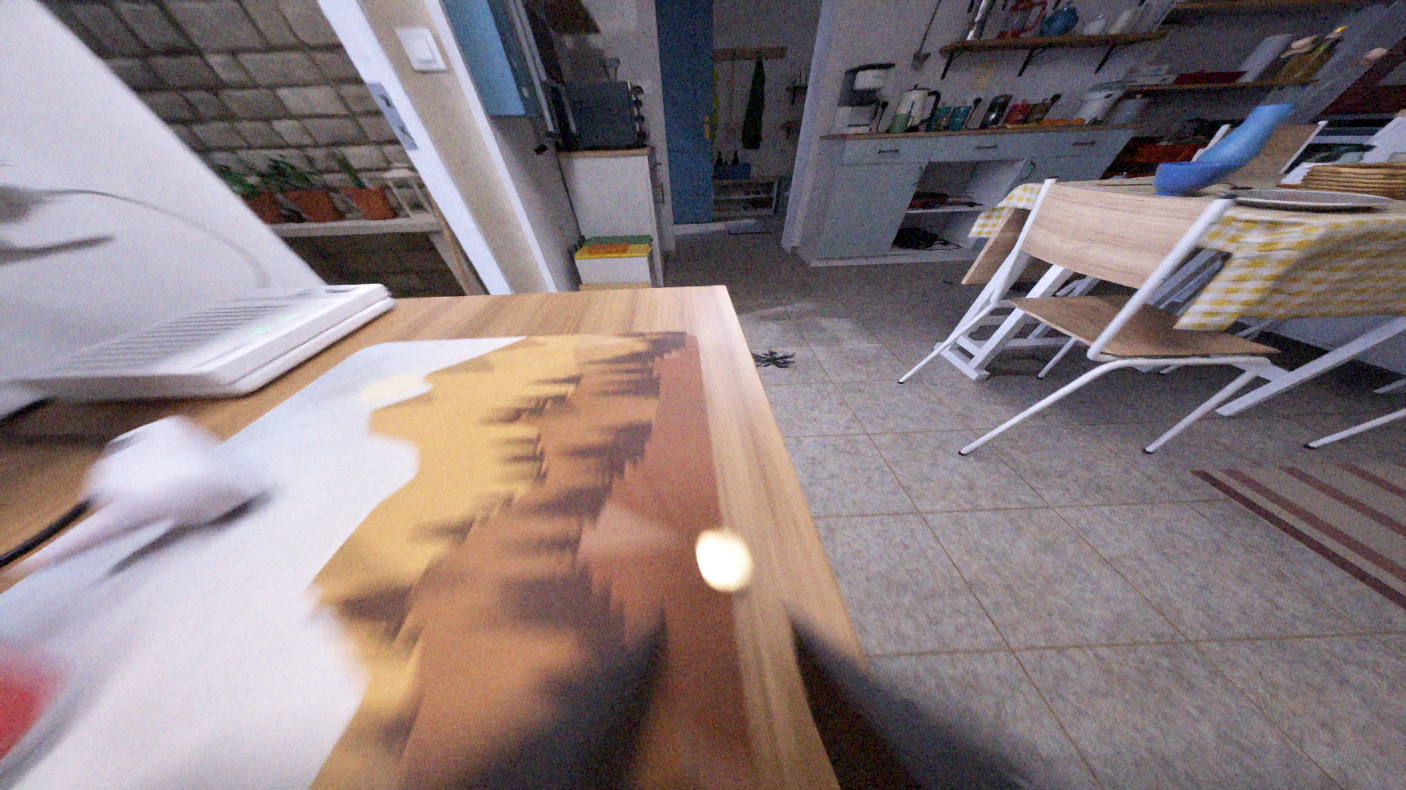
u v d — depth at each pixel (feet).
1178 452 3.356
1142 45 6.303
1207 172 2.421
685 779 0.321
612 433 0.703
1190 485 3.051
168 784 0.329
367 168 5.245
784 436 3.708
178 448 0.525
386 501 0.585
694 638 0.411
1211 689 1.960
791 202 8.858
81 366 0.799
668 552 0.497
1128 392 4.124
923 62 6.380
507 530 0.534
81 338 0.975
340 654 0.409
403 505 0.578
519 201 3.790
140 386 0.799
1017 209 3.553
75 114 0.992
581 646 0.408
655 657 0.265
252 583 0.481
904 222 8.674
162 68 4.316
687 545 0.505
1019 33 5.816
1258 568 2.475
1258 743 1.786
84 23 4.031
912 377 4.510
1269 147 4.227
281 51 4.266
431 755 0.339
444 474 0.629
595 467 0.631
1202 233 1.770
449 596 0.458
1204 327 2.270
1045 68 6.506
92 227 0.973
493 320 1.192
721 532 0.520
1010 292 6.693
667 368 0.895
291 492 0.607
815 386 4.419
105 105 1.046
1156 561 2.536
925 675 2.051
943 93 6.743
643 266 5.050
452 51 2.861
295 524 0.555
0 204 0.843
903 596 2.402
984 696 1.967
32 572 0.511
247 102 4.597
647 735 0.240
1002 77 6.586
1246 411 3.789
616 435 0.698
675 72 9.626
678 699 0.367
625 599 0.448
